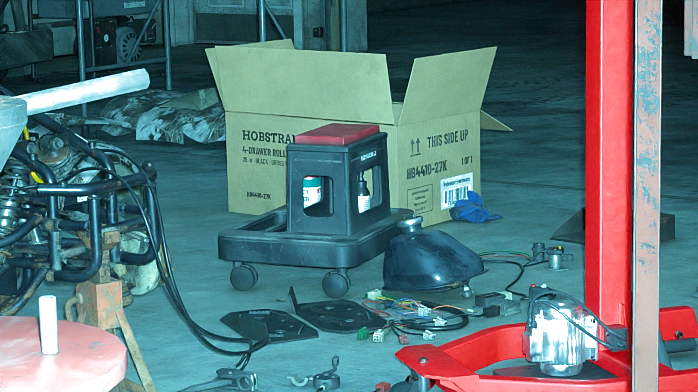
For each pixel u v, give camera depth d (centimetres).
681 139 638.8
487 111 731.2
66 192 300.6
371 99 470.5
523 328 337.8
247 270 408.5
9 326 95.4
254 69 494.6
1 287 335.6
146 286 342.4
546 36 1093.1
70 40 1028.0
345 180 400.8
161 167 599.6
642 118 196.8
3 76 886.8
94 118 536.8
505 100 767.9
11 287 337.9
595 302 318.7
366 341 361.9
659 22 193.8
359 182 421.0
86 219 328.7
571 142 637.4
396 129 468.6
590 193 317.2
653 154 196.7
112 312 310.2
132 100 673.1
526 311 384.6
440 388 326.6
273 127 496.9
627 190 315.2
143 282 342.7
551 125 684.1
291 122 492.3
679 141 634.0
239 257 405.2
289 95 489.3
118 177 307.2
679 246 450.1
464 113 492.9
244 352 321.8
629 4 309.2
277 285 415.3
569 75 863.9
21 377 85.2
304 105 486.9
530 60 943.3
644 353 201.4
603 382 298.1
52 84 874.3
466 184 496.9
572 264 431.4
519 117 710.0
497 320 377.1
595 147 313.8
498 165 588.1
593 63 312.0
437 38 1095.7
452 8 1368.7
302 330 370.1
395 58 971.1
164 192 548.9
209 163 606.2
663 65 902.2
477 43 1054.1
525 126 682.8
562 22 1203.3
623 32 309.7
